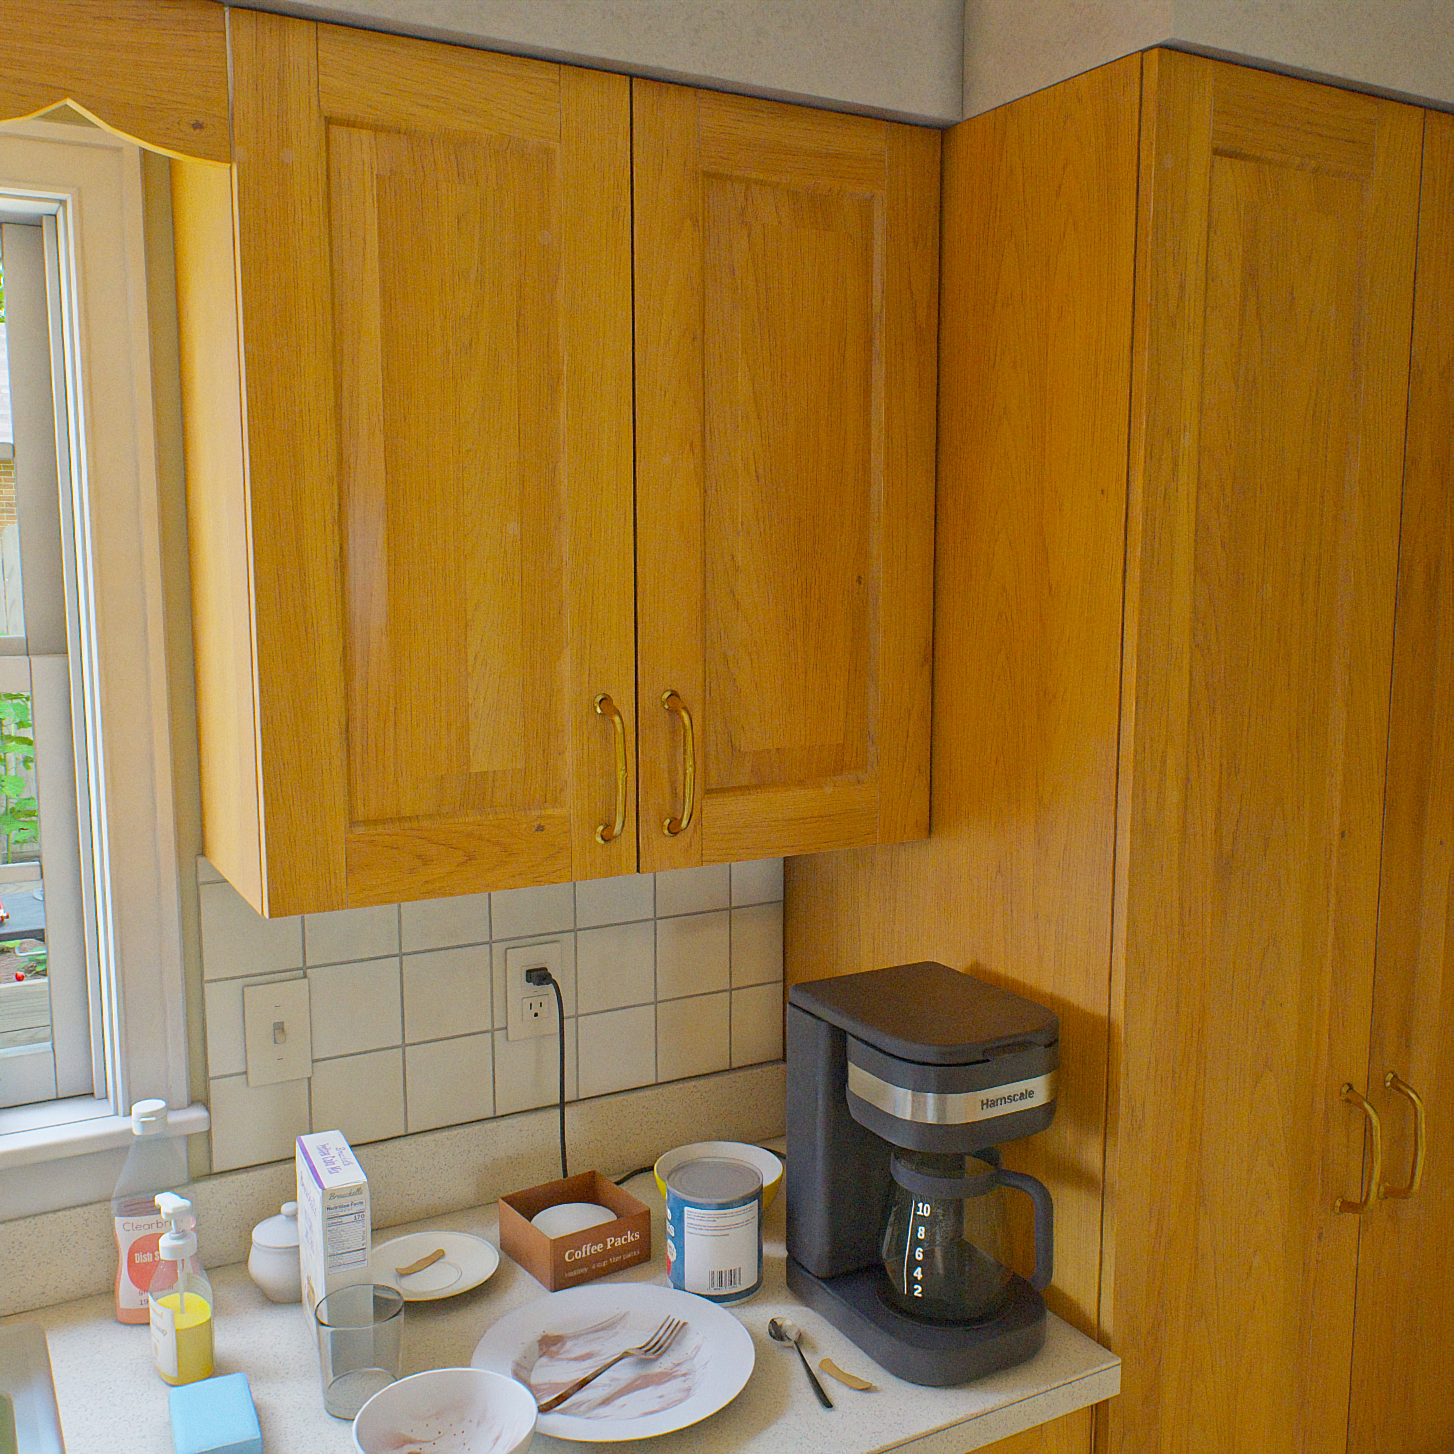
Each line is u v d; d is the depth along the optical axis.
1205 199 1.314
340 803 1.289
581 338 1.352
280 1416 1.314
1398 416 1.477
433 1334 1.450
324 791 1.281
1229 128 1.319
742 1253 1.502
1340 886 1.515
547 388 1.349
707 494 1.444
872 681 1.564
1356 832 1.518
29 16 1.105
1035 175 1.409
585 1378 1.333
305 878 1.281
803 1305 1.505
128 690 1.481
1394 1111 1.604
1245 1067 1.475
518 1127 1.743
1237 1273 1.505
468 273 1.294
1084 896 1.413
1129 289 1.312
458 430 1.305
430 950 1.678
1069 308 1.380
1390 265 1.446
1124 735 1.355
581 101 1.326
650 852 1.449
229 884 1.556
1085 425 1.371
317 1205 1.362
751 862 1.878
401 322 1.269
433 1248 1.602
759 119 1.417
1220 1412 1.517
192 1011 1.561
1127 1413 1.445
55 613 1.553
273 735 1.254
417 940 1.667
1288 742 1.452
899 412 1.536
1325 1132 1.549
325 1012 1.623
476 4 1.243
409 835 1.324
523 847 1.381
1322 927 1.519
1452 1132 1.664
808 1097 1.464
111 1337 1.444
